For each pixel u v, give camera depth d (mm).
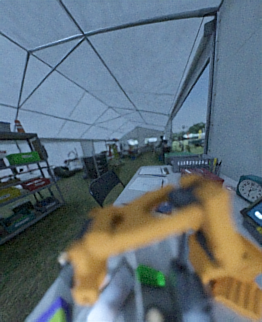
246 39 411
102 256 81
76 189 2334
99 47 1149
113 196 1741
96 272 106
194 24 707
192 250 141
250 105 437
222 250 82
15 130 2575
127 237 76
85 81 2156
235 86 516
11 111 2091
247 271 118
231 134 582
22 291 555
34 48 1279
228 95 578
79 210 1434
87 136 5811
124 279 169
